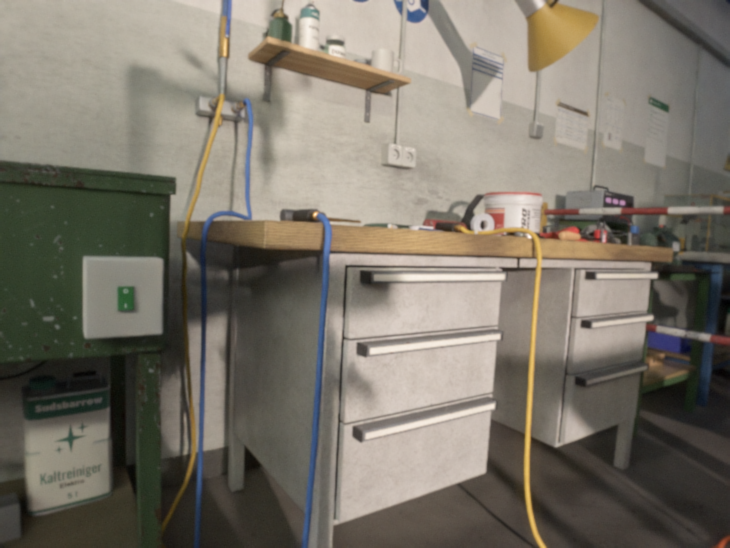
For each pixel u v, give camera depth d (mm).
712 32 3366
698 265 2514
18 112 1164
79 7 1213
